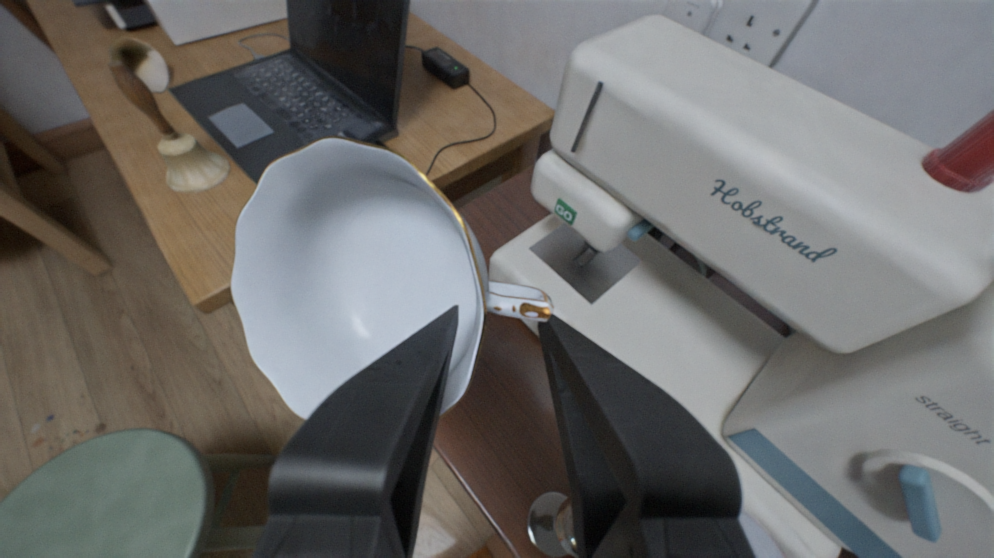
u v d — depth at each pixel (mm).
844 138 211
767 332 384
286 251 155
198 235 487
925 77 359
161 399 1058
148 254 1309
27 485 548
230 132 573
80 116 1471
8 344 1107
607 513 98
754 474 309
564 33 625
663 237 548
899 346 195
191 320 1191
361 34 569
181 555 519
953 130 363
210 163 528
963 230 177
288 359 153
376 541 62
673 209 254
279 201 141
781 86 237
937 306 177
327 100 636
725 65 247
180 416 1038
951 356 165
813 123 217
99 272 1248
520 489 358
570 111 275
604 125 259
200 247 478
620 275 408
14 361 1083
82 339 1132
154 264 1289
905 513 218
